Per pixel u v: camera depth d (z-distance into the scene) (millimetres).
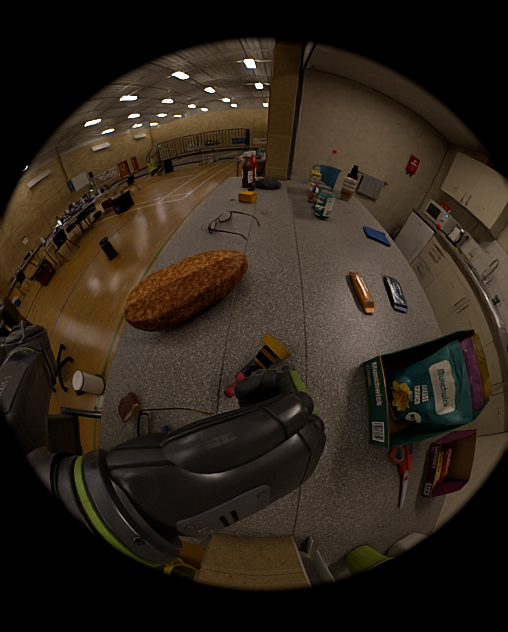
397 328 306
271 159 702
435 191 1085
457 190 590
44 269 1322
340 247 442
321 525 101
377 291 360
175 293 235
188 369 247
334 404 227
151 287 240
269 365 198
